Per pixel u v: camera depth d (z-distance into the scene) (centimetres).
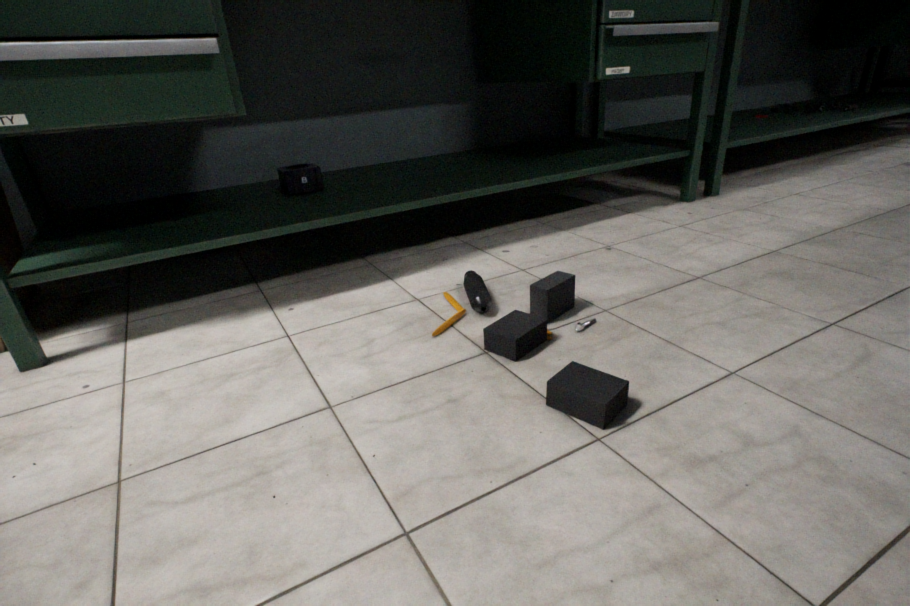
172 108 96.5
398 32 178.6
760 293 113.1
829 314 102.7
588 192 204.7
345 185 154.7
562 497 64.1
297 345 103.8
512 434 75.4
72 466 74.7
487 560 56.6
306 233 175.6
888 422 73.1
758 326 100.0
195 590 55.4
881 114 231.0
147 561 59.1
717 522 59.4
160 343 108.1
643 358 91.9
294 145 174.7
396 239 163.4
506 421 78.2
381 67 179.9
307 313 117.3
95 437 80.5
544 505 63.1
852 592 51.1
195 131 158.9
